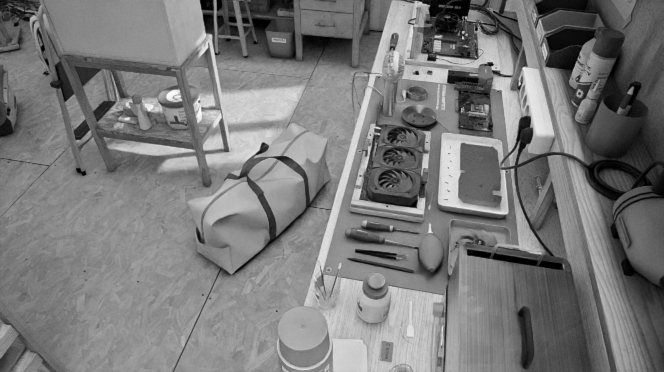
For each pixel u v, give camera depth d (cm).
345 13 318.8
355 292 97.0
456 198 116.9
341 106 307.4
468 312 65.3
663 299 65.7
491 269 70.7
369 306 87.7
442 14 183.2
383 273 100.3
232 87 324.2
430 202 115.7
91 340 184.4
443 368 70.7
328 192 247.8
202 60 352.6
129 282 205.1
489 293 67.6
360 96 316.4
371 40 377.9
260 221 205.3
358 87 324.8
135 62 204.6
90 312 193.8
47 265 211.4
